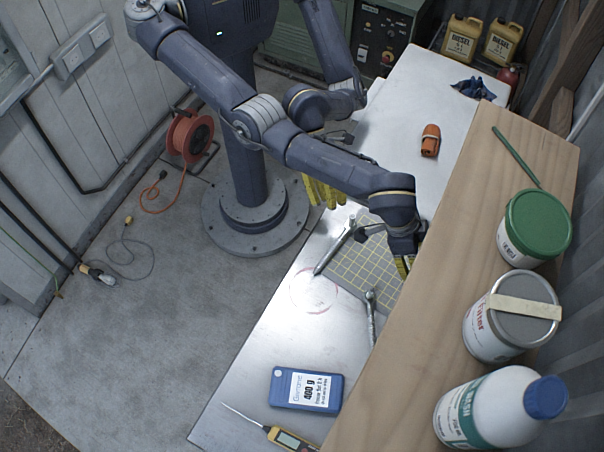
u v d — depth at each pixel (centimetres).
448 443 43.9
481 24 196.5
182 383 176.7
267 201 203.9
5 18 97.2
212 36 109.8
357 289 104.1
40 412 164.8
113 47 162.1
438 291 55.6
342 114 111.9
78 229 194.4
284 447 85.1
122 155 203.8
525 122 70.5
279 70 266.9
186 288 197.8
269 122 89.3
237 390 92.5
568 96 99.2
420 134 134.7
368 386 49.8
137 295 195.4
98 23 141.3
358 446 46.3
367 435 46.9
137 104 196.4
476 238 59.3
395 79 146.8
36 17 117.7
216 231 206.8
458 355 51.5
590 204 67.9
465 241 59.1
